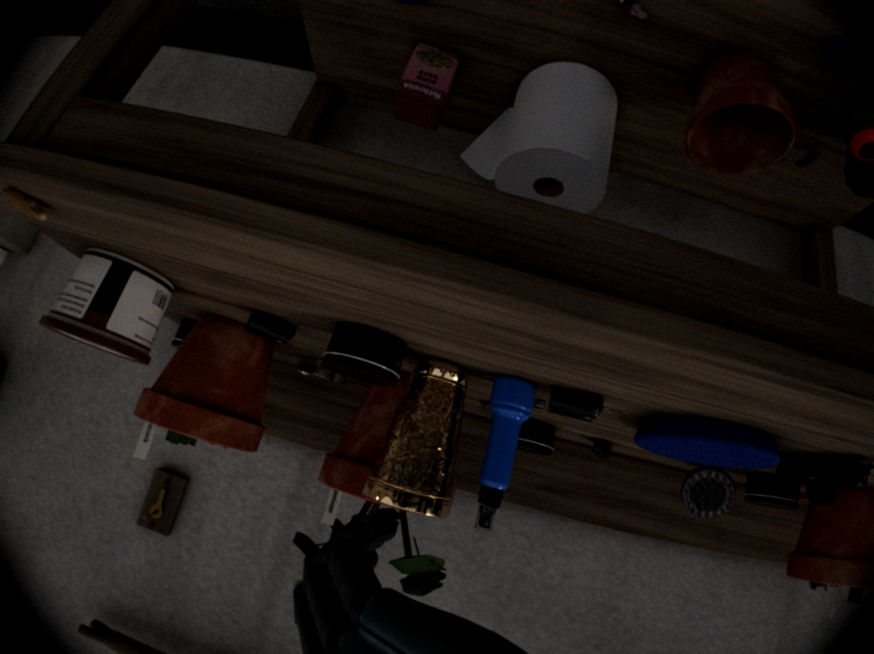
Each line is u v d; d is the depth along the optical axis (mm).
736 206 947
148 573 685
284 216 291
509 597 717
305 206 326
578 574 735
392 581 714
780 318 324
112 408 766
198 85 1012
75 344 797
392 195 334
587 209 792
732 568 750
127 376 787
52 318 388
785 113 559
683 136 819
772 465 429
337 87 939
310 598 178
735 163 693
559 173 725
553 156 693
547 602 718
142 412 505
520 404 449
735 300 326
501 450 440
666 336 282
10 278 827
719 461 476
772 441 412
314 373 665
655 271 329
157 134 339
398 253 288
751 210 943
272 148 340
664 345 285
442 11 714
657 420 458
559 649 694
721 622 719
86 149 331
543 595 721
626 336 288
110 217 332
